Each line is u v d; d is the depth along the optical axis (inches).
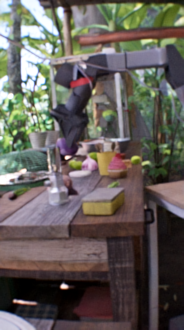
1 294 38.12
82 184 34.41
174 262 80.29
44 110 165.10
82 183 35.02
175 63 31.29
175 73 31.47
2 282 39.01
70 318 35.81
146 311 58.74
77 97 33.51
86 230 20.49
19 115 146.30
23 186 34.24
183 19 158.47
